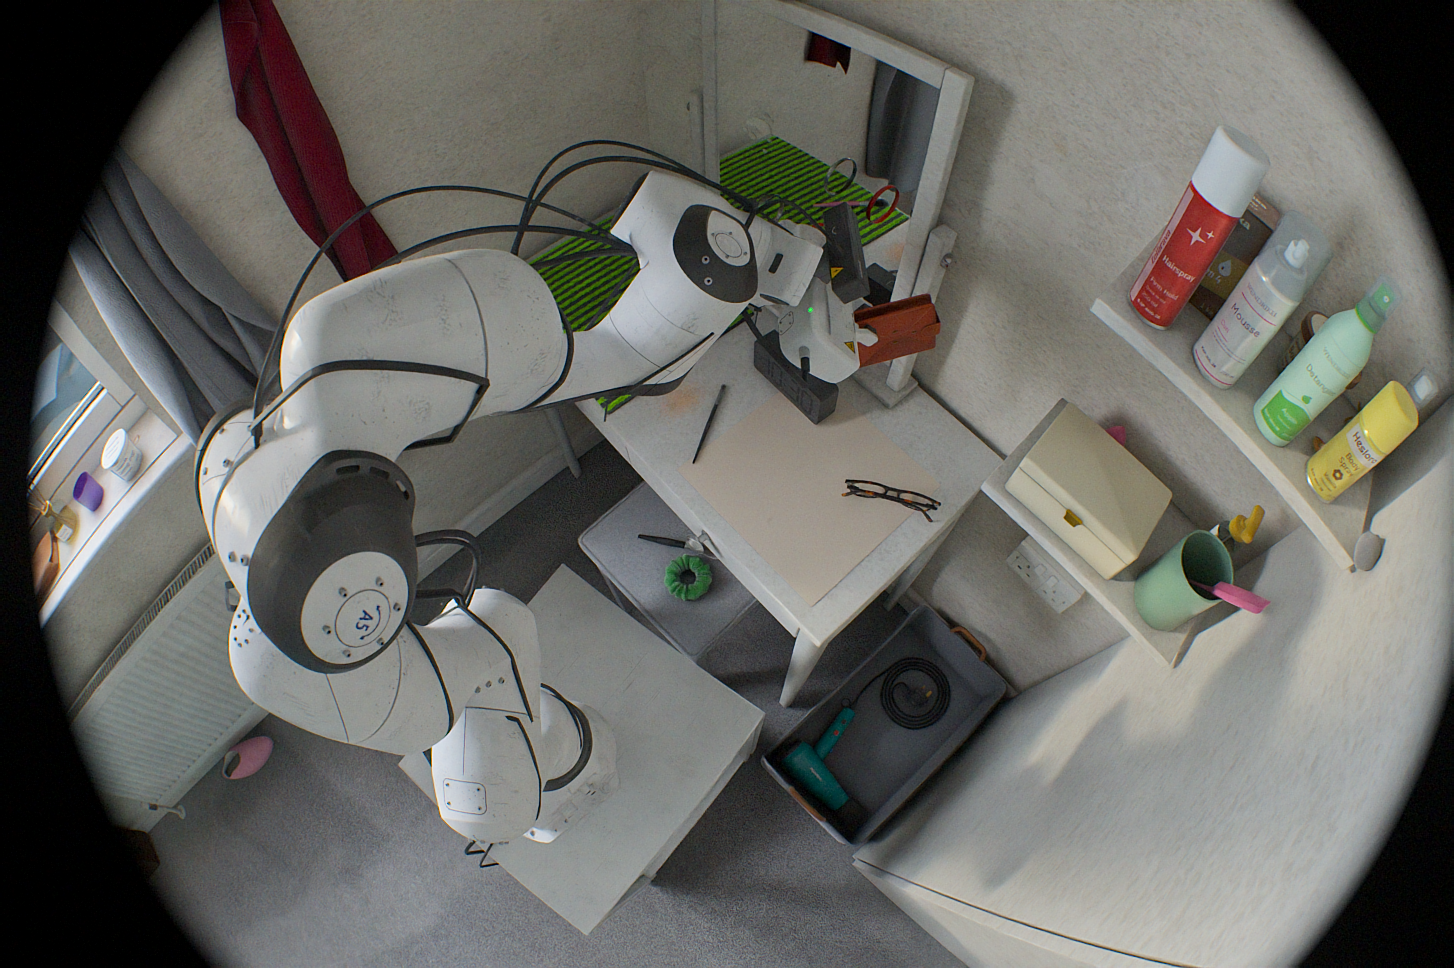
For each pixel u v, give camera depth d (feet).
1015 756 3.322
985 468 3.241
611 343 1.903
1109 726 2.400
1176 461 2.377
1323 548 1.554
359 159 2.578
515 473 5.585
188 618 3.133
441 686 1.452
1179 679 2.077
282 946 3.604
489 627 1.817
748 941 4.156
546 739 2.074
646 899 4.299
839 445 3.278
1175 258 1.333
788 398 3.387
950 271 2.823
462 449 4.839
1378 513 1.267
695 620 3.904
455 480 5.019
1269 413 1.338
